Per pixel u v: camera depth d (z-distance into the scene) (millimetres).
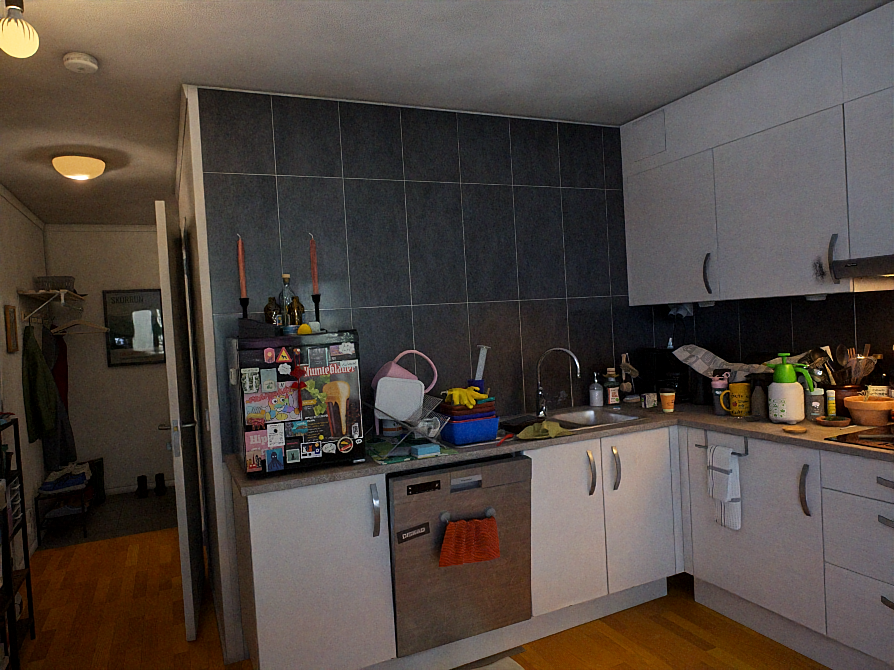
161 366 5793
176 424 2802
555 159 3326
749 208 2770
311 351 2232
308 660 2181
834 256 2432
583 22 2221
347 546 2240
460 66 2548
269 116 2703
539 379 3126
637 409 3193
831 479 2233
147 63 2344
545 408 3089
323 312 2804
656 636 2658
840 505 2208
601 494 2715
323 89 2709
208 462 2943
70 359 5486
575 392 3382
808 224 2522
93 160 3467
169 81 2524
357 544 2255
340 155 2835
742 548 2608
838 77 2373
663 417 2918
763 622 2608
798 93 2525
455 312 3079
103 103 2716
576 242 3384
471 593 2432
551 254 3316
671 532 2885
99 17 1986
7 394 3844
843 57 2351
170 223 2981
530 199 3260
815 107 2464
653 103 3150
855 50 2309
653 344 3612
